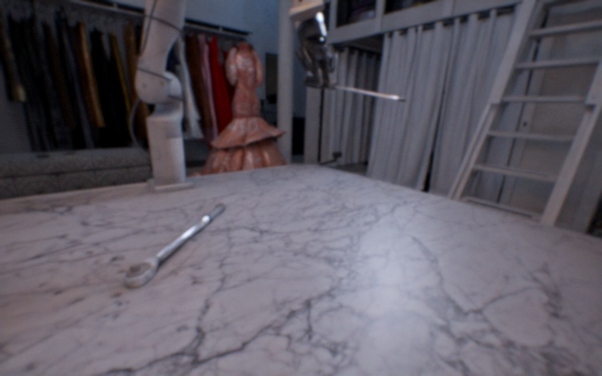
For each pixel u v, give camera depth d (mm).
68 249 484
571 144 1868
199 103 4666
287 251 506
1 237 517
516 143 2768
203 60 4598
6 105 3597
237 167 3371
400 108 3661
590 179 2369
